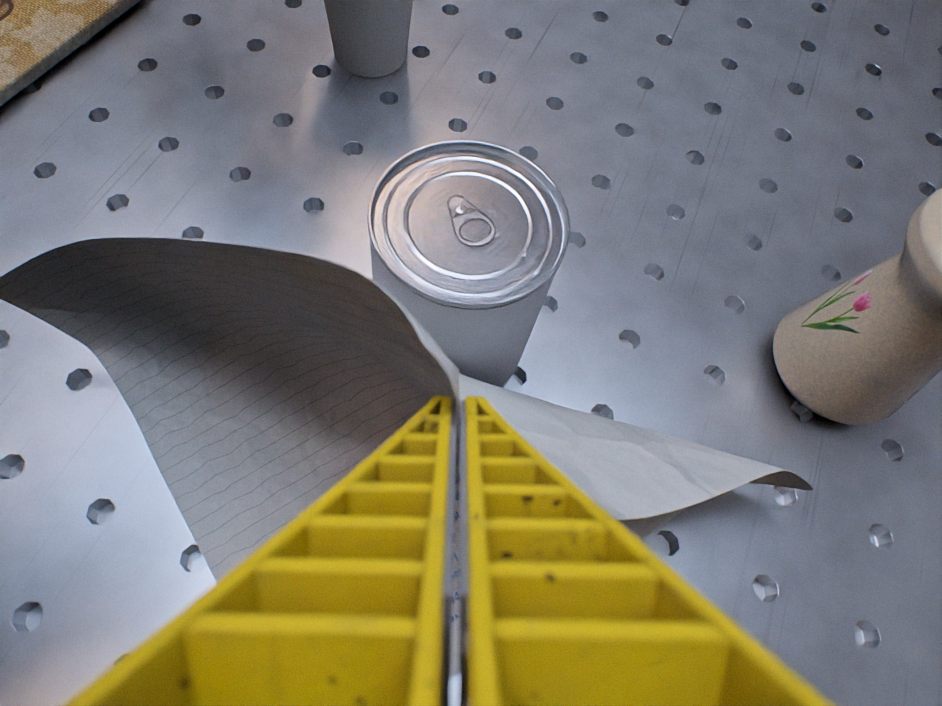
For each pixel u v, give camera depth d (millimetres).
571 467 219
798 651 306
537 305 273
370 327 173
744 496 337
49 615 286
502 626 66
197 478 316
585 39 478
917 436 360
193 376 325
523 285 254
